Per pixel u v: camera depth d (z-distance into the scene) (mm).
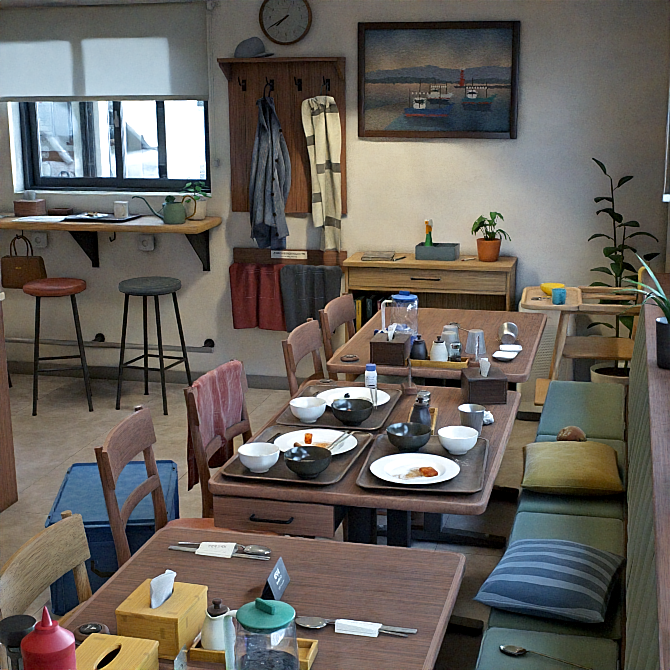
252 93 5982
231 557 2452
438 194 5886
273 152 5878
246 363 6363
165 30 5975
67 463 5208
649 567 2319
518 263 5866
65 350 6622
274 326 6150
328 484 2834
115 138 6392
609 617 2762
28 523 4527
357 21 5784
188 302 6364
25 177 6565
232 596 2272
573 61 5573
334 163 5858
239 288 6166
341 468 2969
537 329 4491
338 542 2523
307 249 6119
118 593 2289
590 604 2671
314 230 6091
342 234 6059
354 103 5884
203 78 5982
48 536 2440
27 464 5199
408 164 5888
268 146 5873
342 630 2122
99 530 3701
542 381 5325
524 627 2734
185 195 6085
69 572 3726
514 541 3026
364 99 5852
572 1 5510
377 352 3982
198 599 2089
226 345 6367
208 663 2017
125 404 6104
